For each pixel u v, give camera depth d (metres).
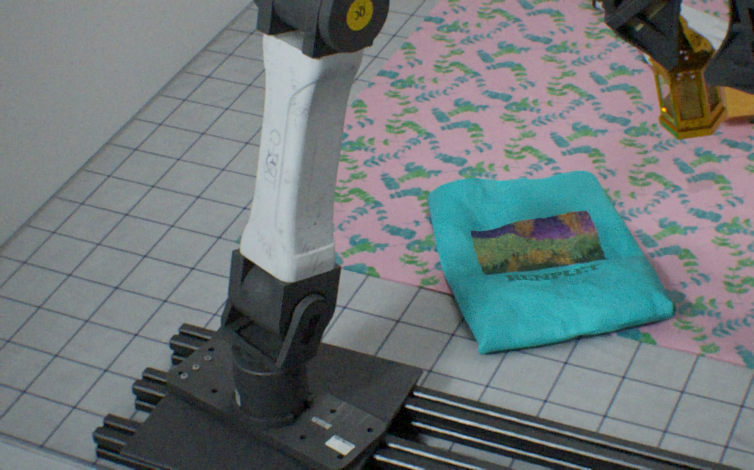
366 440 1.364
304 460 1.358
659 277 1.599
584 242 1.634
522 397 1.470
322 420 1.386
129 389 1.495
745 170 1.745
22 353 1.540
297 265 1.304
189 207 1.727
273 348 1.359
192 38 1.968
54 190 1.753
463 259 1.630
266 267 1.318
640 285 1.542
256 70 1.952
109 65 1.803
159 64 1.907
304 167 1.274
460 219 1.656
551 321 1.518
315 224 1.309
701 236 1.651
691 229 1.662
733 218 1.675
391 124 1.840
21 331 1.567
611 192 1.719
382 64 1.954
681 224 1.669
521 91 1.889
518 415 1.406
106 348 1.543
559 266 1.604
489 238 1.649
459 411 1.413
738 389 1.467
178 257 1.656
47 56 1.684
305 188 1.285
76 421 1.461
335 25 1.200
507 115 1.847
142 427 1.399
